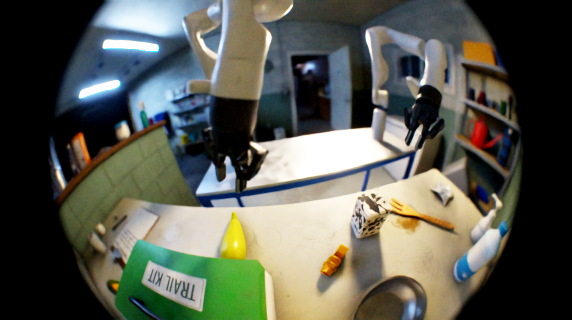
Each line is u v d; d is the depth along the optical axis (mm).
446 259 109
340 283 198
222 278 140
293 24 2216
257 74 156
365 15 1561
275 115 3207
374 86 627
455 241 127
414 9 573
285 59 2622
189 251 276
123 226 268
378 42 371
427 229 227
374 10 1268
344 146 773
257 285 135
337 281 204
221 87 145
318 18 2058
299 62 7410
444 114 953
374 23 1627
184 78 2556
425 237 210
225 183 564
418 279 122
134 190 586
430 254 157
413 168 1243
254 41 128
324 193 1692
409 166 712
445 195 274
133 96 2395
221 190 522
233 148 197
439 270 100
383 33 331
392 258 209
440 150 1118
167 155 1045
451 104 787
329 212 395
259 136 3421
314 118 5398
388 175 1776
